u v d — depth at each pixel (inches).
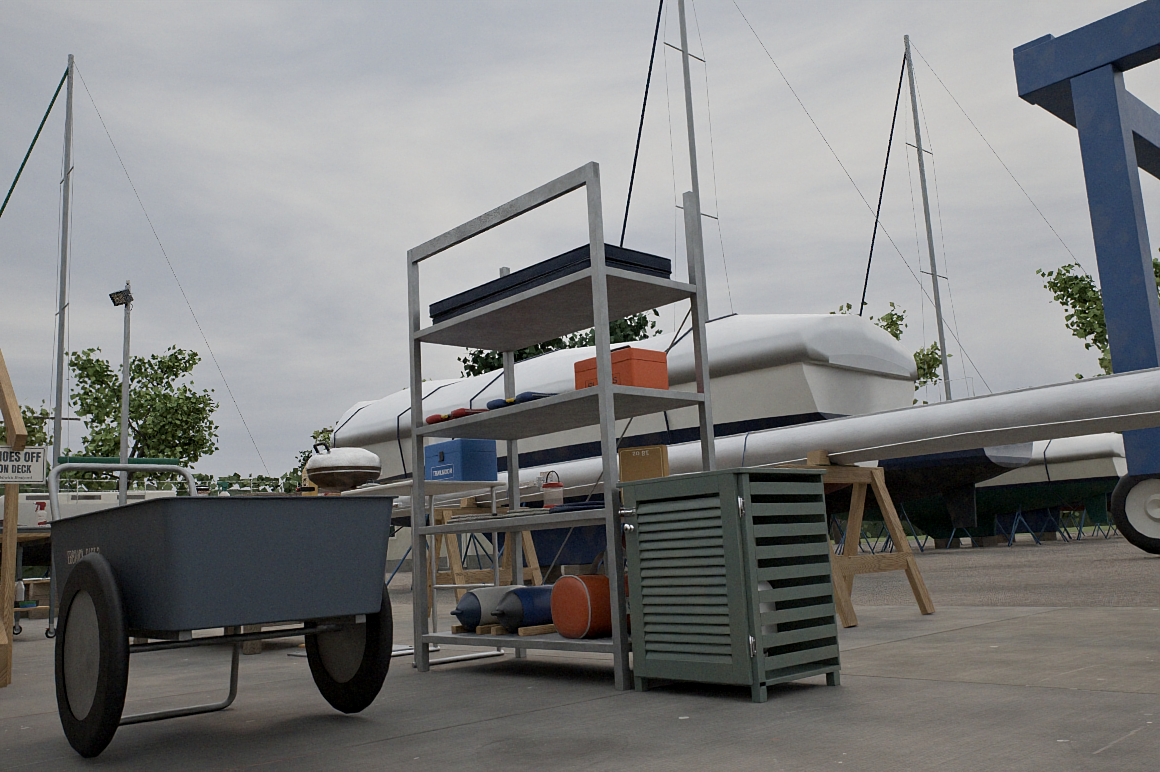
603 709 105.03
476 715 105.73
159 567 88.07
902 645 149.72
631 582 117.85
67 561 109.10
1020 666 120.01
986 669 119.06
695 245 141.03
